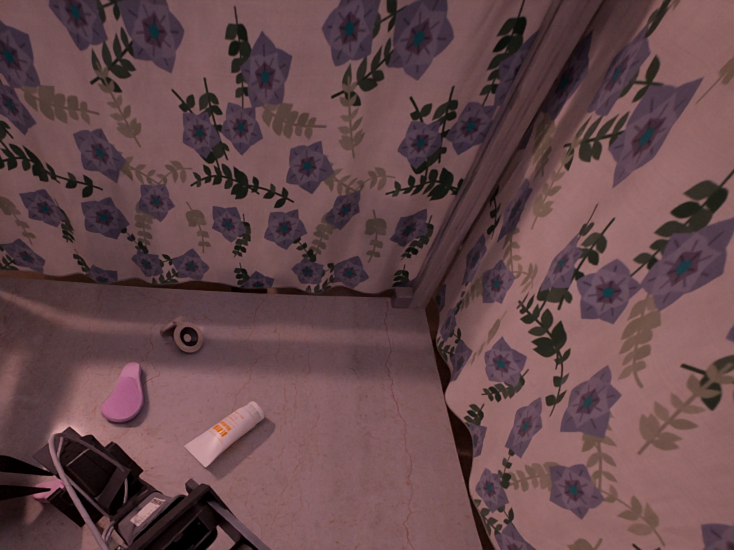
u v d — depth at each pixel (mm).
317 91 686
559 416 563
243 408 785
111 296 999
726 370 390
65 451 534
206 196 841
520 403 673
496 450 704
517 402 682
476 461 768
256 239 904
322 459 784
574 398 547
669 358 432
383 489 754
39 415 827
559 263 584
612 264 517
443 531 717
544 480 585
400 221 850
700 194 441
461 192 776
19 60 673
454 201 798
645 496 460
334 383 876
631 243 496
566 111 633
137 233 905
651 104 501
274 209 845
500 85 677
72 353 908
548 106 671
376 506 738
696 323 418
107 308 979
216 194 835
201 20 630
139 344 925
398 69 667
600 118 552
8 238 956
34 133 754
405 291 967
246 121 718
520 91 635
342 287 1050
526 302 638
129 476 547
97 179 825
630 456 470
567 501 551
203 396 855
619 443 480
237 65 660
